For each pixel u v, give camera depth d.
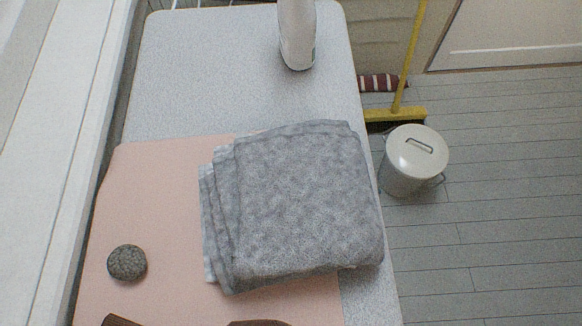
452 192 1.348
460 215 1.305
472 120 1.502
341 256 0.334
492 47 1.525
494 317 1.142
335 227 0.347
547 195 1.336
